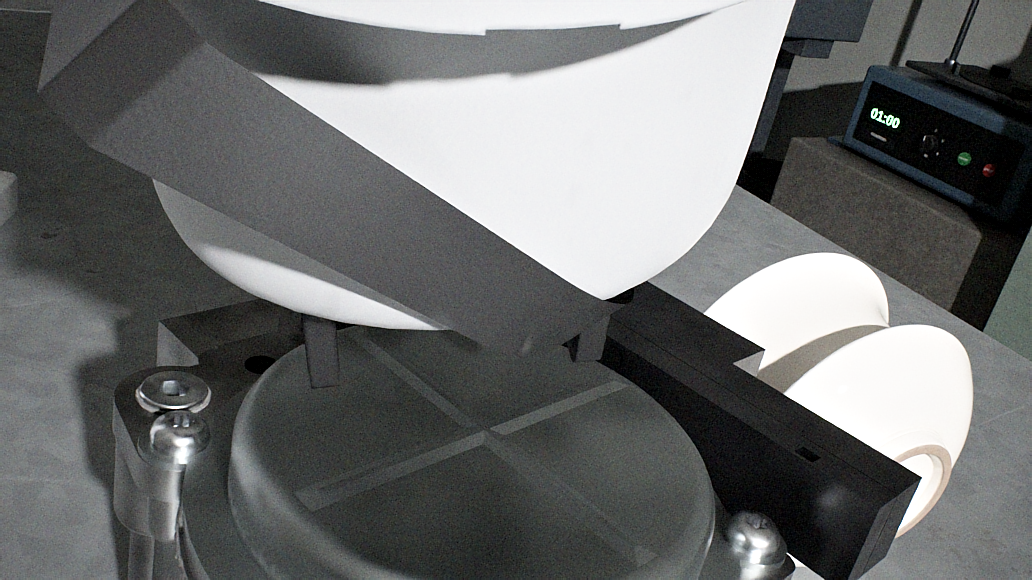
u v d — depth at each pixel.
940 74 2.115
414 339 0.192
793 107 2.935
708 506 0.165
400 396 0.174
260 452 0.153
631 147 0.102
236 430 0.160
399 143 0.095
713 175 0.115
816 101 2.863
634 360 0.204
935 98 2.067
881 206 2.111
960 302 1.972
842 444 0.188
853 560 0.177
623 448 0.174
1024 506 0.326
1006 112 2.007
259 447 0.154
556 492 0.158
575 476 0.164
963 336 0.440
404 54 0.087
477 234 0.101
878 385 0.234
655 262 0.121
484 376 0.185
